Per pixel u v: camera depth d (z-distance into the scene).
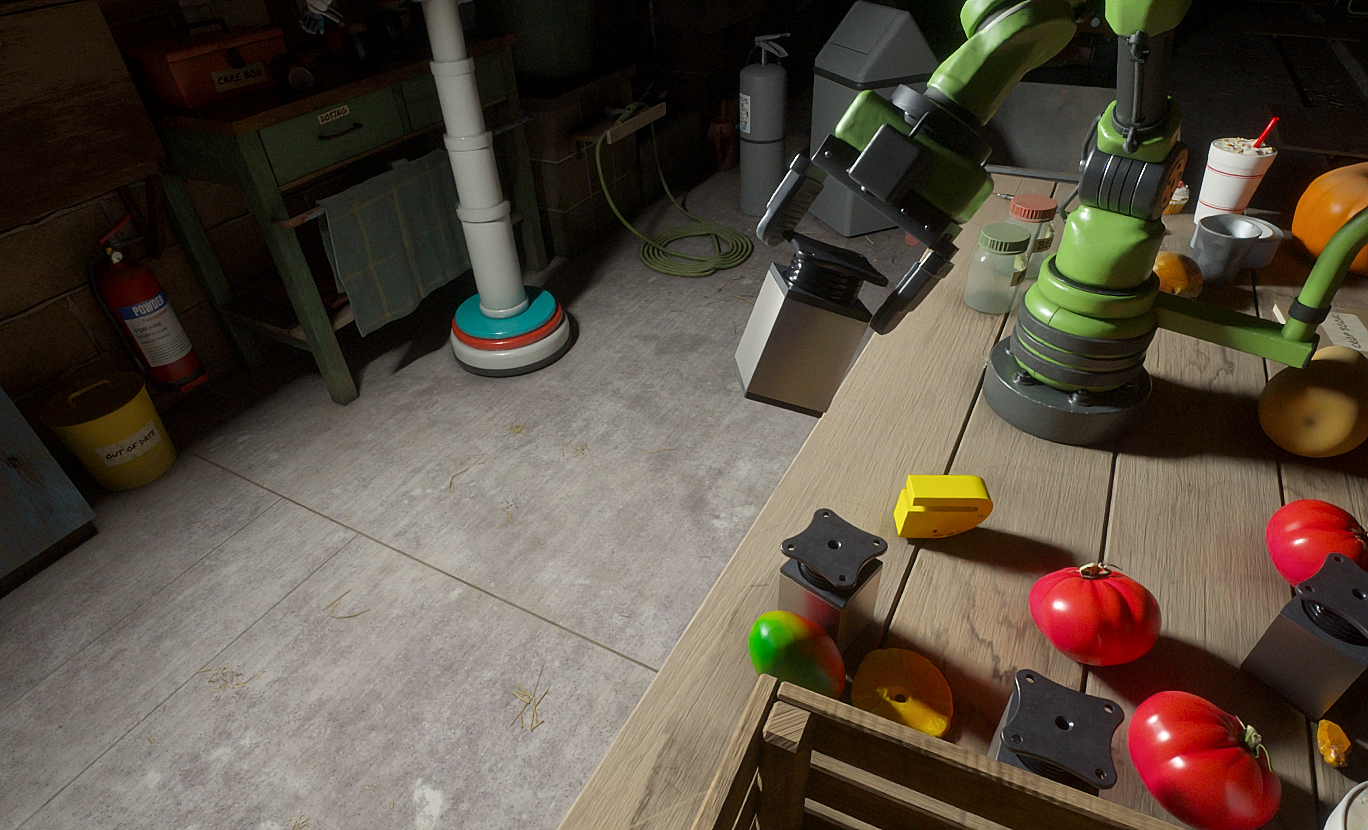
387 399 2.324
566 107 2.764
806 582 0.582
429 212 2.292
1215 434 0.818
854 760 0.415
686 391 2.274
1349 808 0.375
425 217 2.279
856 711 0.401
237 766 1.381
